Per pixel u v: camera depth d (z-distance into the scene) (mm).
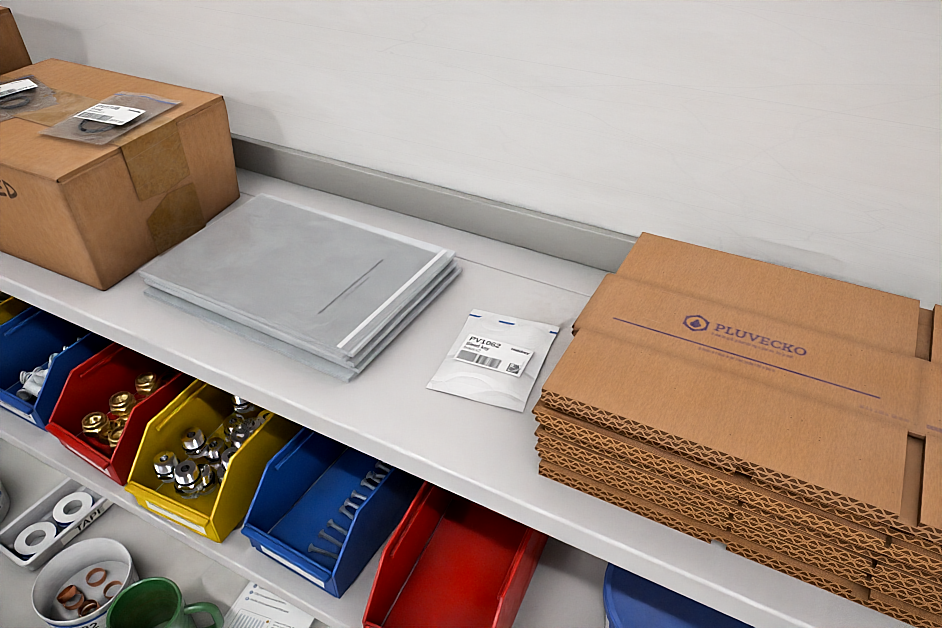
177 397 684
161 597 877
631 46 429
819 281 390
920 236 409
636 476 343
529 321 471
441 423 404
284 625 895
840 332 357
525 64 469
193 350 456
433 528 645
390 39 509
